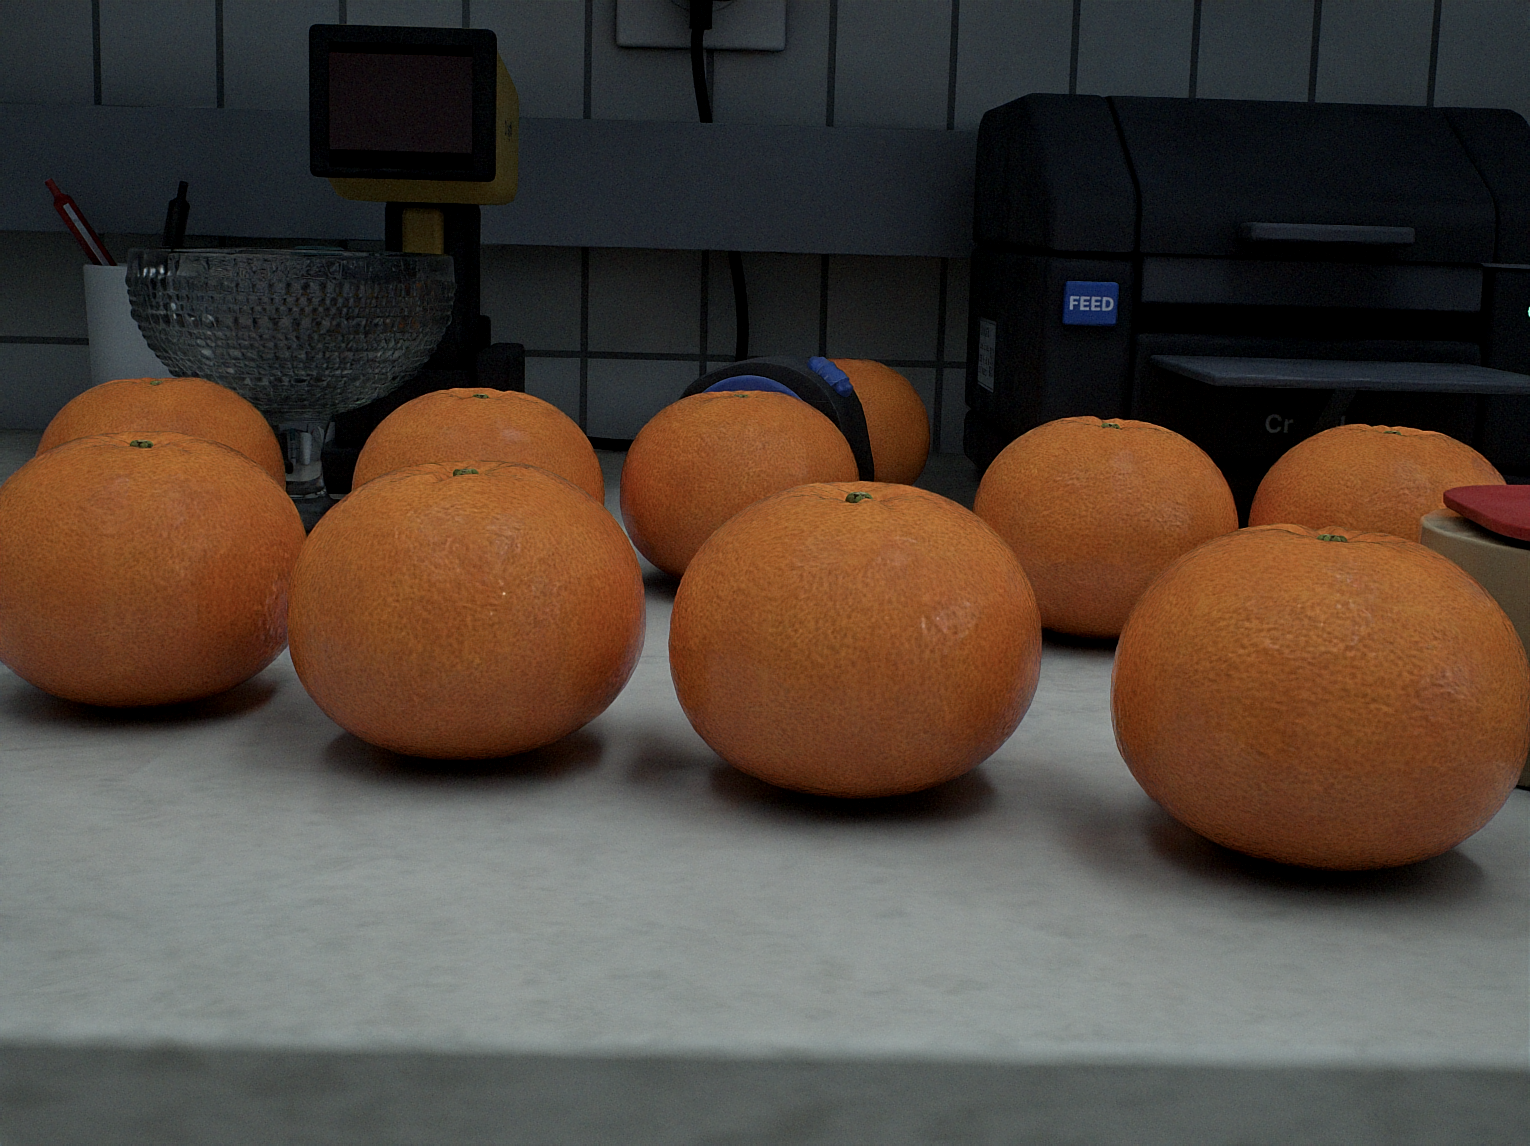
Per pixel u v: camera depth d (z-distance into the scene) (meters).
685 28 0.971
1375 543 0.347
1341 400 0.693
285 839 0.359
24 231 0.987
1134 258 0.737
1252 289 0.726
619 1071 0.276
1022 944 0.317
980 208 0.900
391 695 0.384
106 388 0.592
